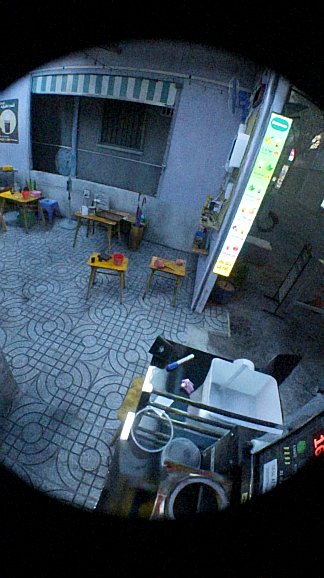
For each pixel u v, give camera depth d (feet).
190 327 7.139
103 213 9.840
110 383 5.041
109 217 9.556
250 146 5.086
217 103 7.982
